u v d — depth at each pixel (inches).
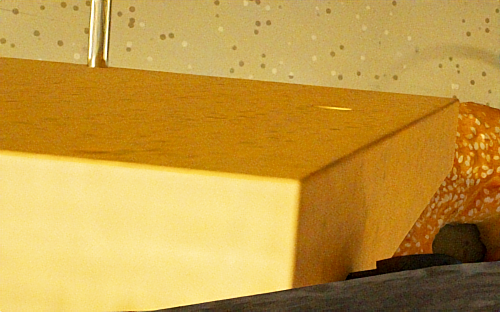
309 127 5.03
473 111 14.75
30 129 3.76
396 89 15.23
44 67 9.33
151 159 3.18
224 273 3.05
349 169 3.84
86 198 3.06
